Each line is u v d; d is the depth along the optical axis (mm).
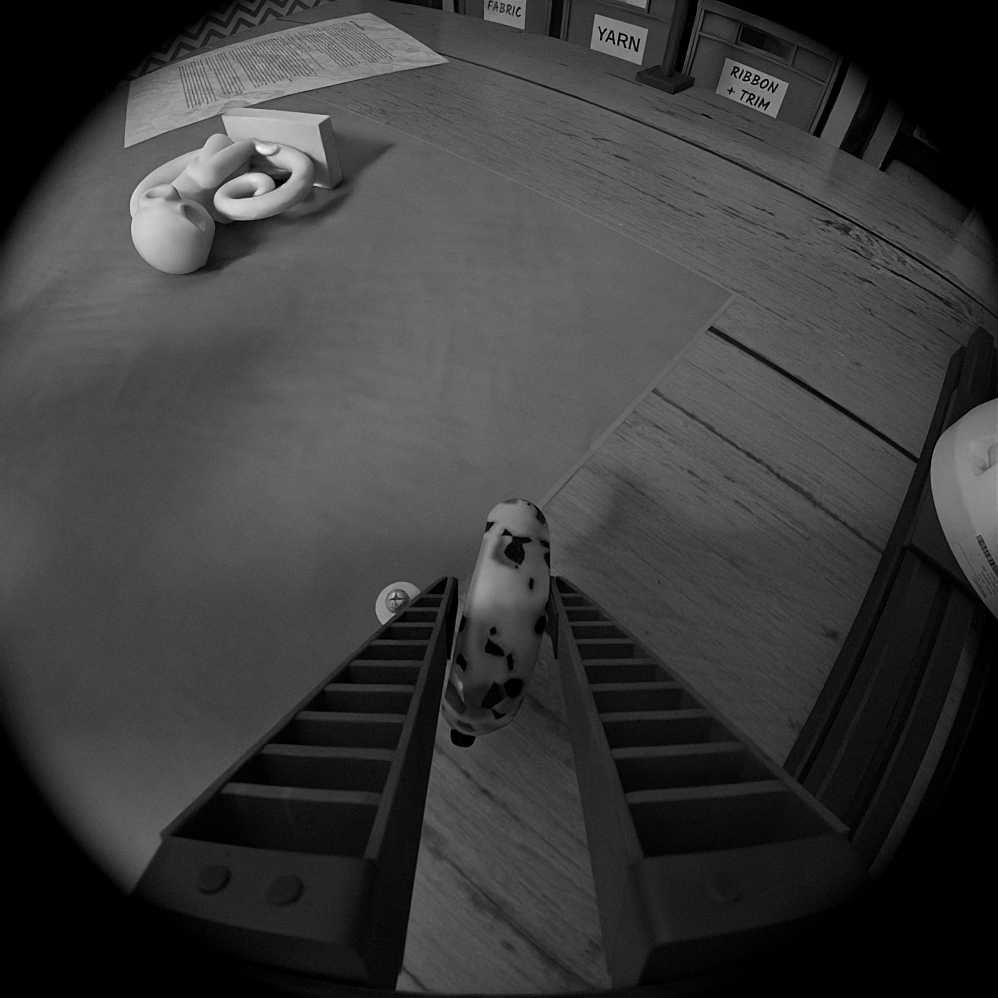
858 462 294
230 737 209
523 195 423
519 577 153
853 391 324
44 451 280
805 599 250
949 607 207
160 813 190
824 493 282
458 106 519
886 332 358
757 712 222
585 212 415
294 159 379
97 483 270
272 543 256
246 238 386
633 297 359
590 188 435
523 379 317
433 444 290
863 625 230
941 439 244
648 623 242
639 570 256
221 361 318
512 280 364
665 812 71
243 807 71
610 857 70
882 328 360
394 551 256
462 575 251
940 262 419
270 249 378
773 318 357
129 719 209
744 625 243
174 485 271
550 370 321
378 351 325
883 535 269
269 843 73
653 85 571
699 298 362
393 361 321
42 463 276
